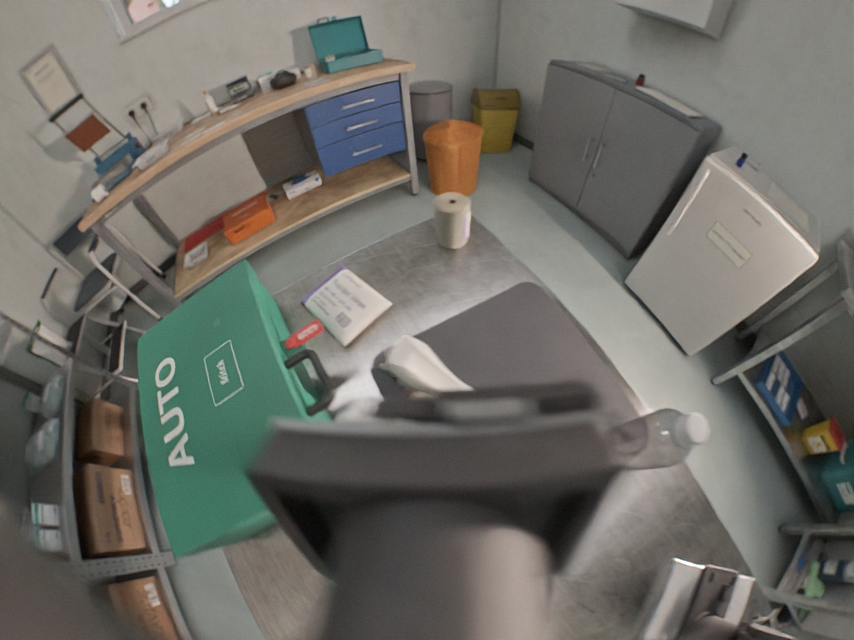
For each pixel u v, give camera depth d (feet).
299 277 4.933
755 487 2.479
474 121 6.384
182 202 4.674
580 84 3.415
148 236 4.599
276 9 2.789
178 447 0.714
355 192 5.177
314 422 0.263
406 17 3.980
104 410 2.872
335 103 3.489
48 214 2.488
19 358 1.854
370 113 3.924
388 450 0.225
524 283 1.373
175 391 0.817
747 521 2.253
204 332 0.940
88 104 1.608
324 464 0.208
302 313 1.369
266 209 4.656
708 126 2.346
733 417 3.134
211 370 0.858
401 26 4.130
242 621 2.154
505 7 4.234
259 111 2.880
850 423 1.703
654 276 3.727
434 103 5.198
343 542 0.179
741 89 1.901
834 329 1.938
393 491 0.191
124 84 2.201
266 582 0.757
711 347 3.800
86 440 2.375
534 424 0.242
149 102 2.693
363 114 3.880
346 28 3.385
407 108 4.124
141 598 1.598
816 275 1.982
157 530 2.672
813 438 1.912
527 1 3.730
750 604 0.460
